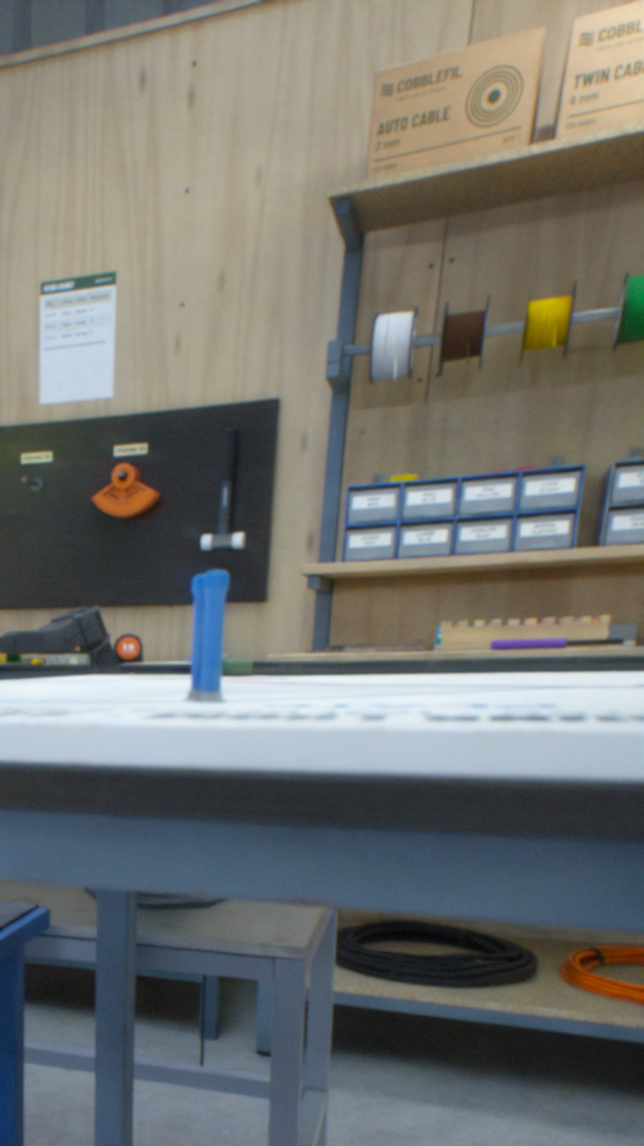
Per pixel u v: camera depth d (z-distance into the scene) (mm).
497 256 2646
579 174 2430
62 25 3174
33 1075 2398
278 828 437
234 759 403
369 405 2791
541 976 2500
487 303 2435
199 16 2791
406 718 414
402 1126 2162
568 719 392
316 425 2842
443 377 2723
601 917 401
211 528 2961
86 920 1473
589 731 360
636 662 1028
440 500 2548
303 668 1139
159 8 3076
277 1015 1364
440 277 2708
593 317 2413
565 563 2544
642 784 356
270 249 2818
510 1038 2657
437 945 2752
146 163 2894
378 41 2670
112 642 3139
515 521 2502
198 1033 2664
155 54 2848
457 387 2715
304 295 2805
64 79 2937
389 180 2421
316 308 2800
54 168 2981
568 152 2325
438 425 2685
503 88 2345
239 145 2808
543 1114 2233
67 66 2930
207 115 2825
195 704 548
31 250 3039
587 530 2611
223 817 405
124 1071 1336
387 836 422
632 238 2552
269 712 468
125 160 2912
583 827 362
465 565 2515
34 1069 2432
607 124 2295
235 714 455
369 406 2791
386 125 2433
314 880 436
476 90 2363
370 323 2761
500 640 2190
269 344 2853
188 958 1394
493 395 2635
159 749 413
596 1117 2226
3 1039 1417
